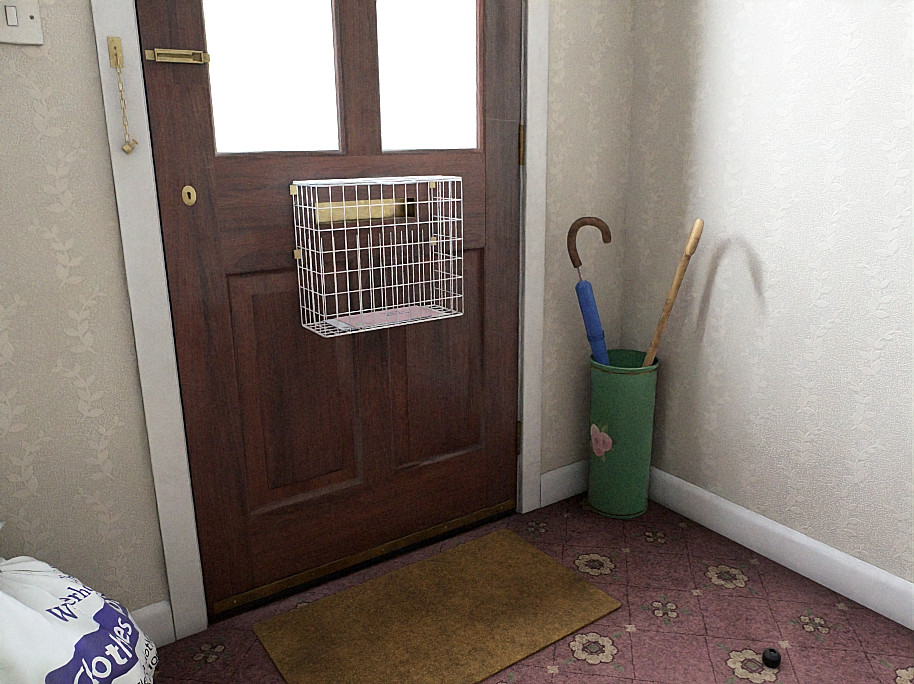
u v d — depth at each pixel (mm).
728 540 1937
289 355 1596
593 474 2075
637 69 1979
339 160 1564
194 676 1458
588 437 2207
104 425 1404
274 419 1608
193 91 1368
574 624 1595
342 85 1535
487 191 1802
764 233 1736
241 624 1619
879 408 1569
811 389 1696
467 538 1967
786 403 1757
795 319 1703
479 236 1818
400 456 1834
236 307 1516
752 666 1465
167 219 1390
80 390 1366
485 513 2023
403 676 1443
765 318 1769
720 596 1696
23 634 1002
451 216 1603
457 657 1496
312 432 1669
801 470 1751
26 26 1192
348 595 1710
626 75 1985
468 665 1472
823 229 1612
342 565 1785
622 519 2055
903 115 1437
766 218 1725
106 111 1279
